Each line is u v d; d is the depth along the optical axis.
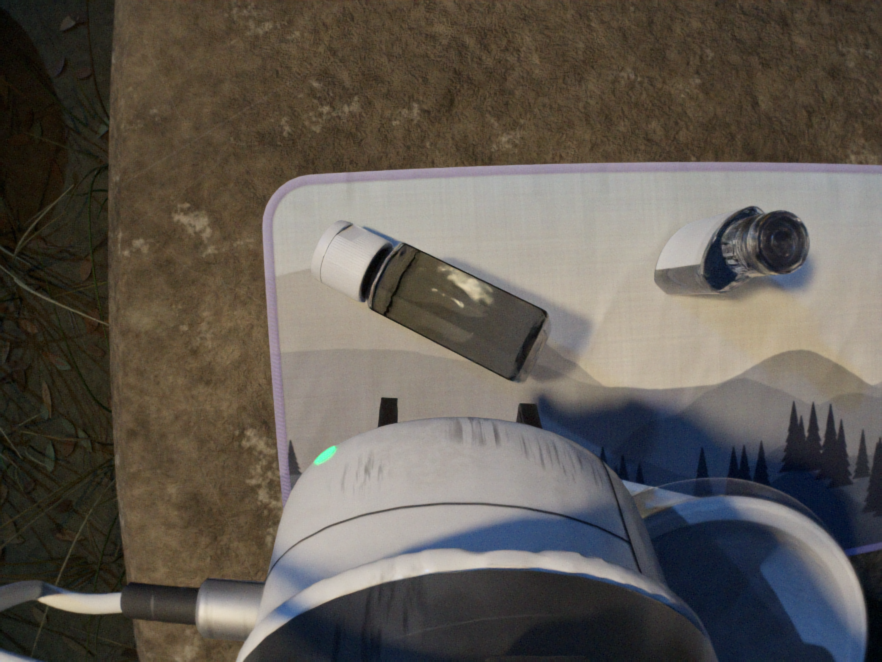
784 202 0.276
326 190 0.261
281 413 0.263
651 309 0.273
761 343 0.278
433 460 0.121
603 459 0.274
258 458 0.265
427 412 0.268
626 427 0.275
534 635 0.073
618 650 0.074
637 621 0.079
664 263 0.262
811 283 0.279
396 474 0.119
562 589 0.080
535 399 0.271
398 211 0.264
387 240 0.244
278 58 0.259
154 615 0.114
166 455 0.262
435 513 0.108
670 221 0.273
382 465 0.122
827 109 0.279
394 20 0.262
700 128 0.274
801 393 0.281
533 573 0.081
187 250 0.260
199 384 0.262
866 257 0.281
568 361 0.271
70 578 0.901
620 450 0.275
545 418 0.272
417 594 0.079
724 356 0.277
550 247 0.269
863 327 0.282
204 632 0.113
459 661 0.070
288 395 0.263
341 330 0.264
